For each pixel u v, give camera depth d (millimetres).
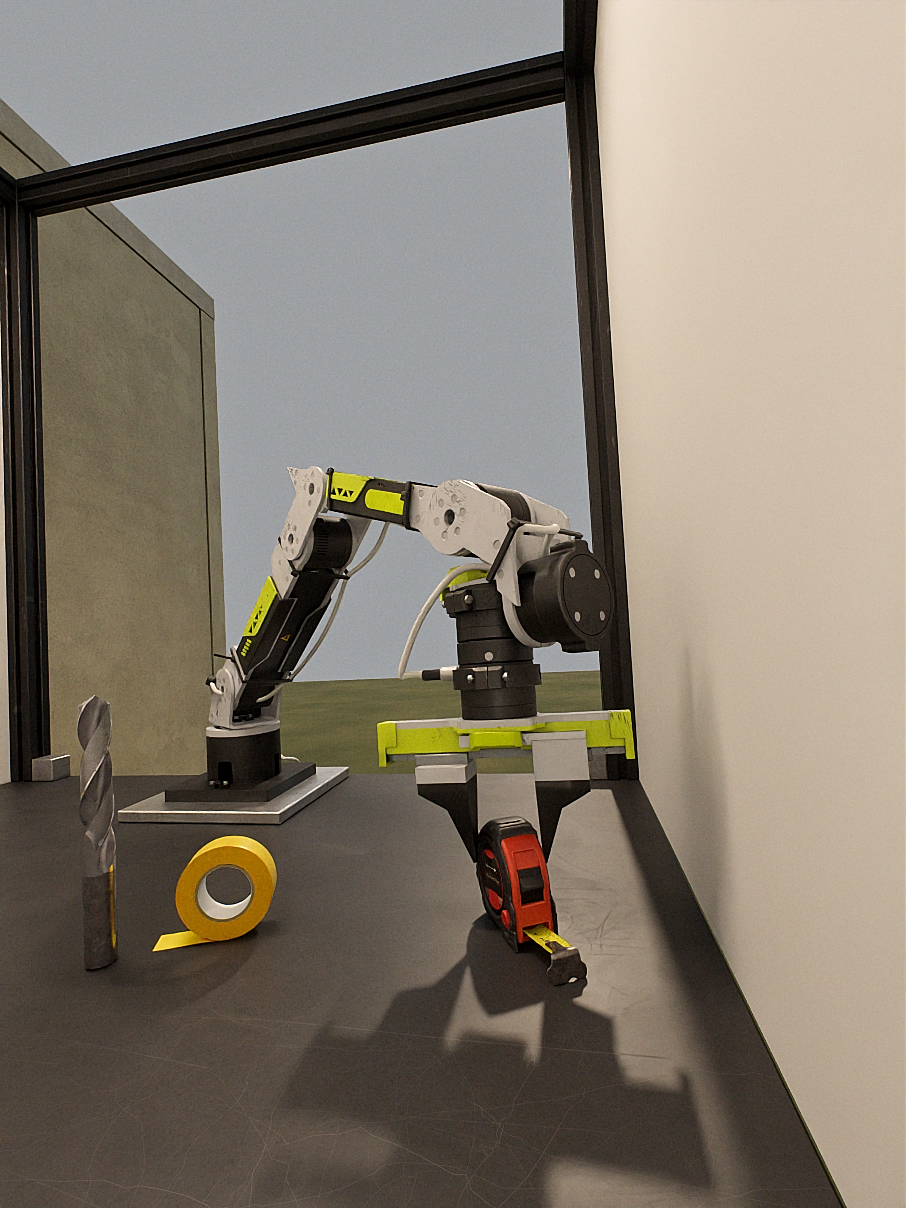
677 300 373
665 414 434
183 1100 262
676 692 456
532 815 632
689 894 433
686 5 311
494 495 414
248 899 417
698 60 294
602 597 381
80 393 2030
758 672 258
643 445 550
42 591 966
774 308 216
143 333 2370
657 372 456
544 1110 246
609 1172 217
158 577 2373
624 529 750
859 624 167
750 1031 287
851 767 177
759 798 267
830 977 201
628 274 581
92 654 2016
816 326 183
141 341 2355
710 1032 288
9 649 939
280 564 624
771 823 253
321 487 548
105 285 2177
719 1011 303
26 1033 314
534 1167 221
